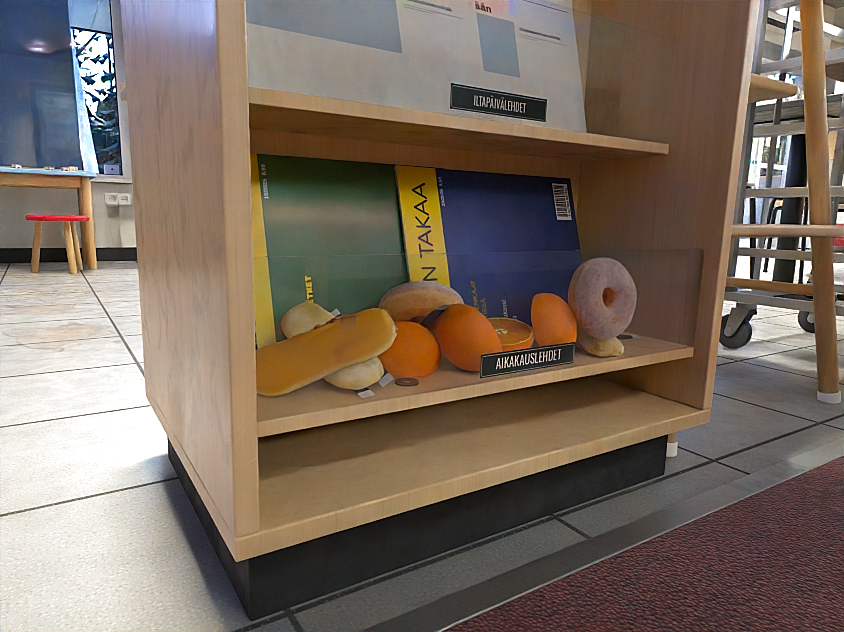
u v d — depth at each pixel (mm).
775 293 1578
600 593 508
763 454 821
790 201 2357
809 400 1077
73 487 676
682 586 521
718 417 970
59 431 842
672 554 570
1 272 2742
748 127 1385
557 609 486
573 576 531
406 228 655
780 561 565
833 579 539
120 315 1743
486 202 723
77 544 564
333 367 470
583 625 468
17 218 3177
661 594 510
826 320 1044
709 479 737
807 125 1013
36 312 1758
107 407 946
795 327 1820
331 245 612
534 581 520
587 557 558
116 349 1329
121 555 547
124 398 992
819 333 1056
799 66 1307
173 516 617
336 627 459
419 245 662
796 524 634
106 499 650
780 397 1090
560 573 532
